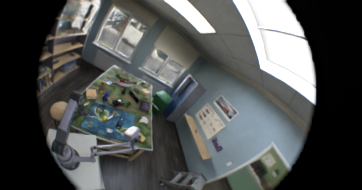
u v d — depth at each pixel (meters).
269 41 0.608
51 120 0.600
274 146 0.759
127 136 0.419
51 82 0.798
